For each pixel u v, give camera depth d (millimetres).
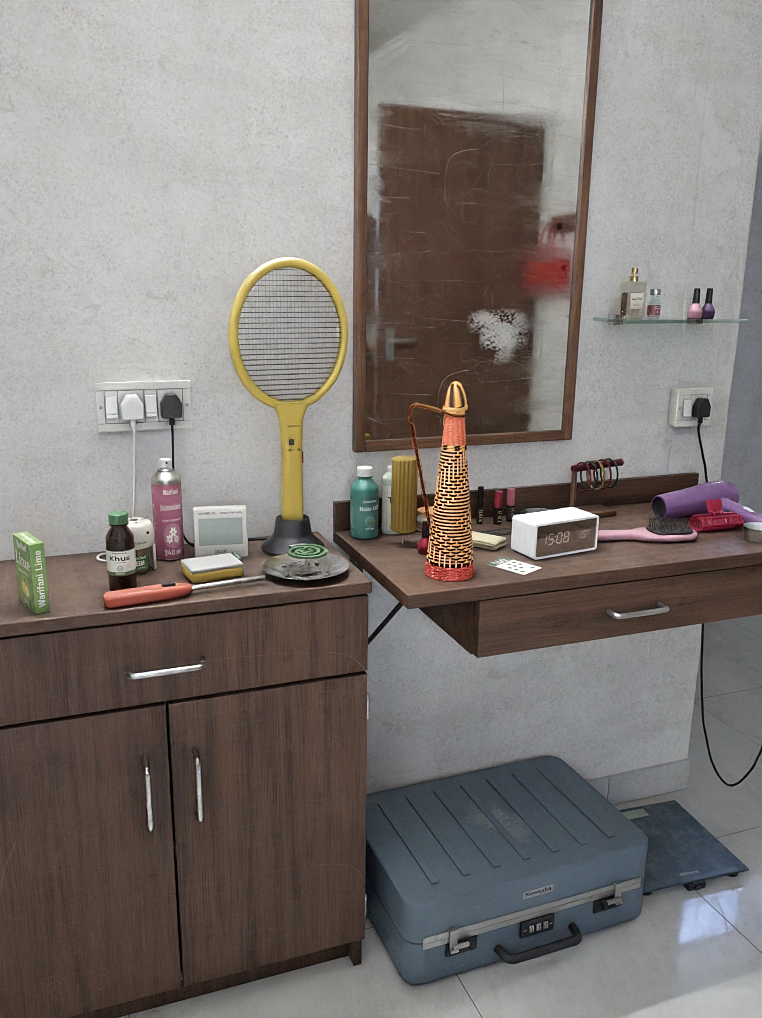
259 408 1661
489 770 2035
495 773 2023
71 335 1512
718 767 2415
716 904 1885
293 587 1445
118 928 1478
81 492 1583
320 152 1583
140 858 1460
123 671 1368
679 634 2182
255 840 1530
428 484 1829
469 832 1803
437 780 1992
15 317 1474
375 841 1774
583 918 1761
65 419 1542
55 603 1362
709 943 1774
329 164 1594
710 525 1781
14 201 1430
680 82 1803
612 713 2169
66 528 1590
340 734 1537
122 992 1511
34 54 1389
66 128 1431
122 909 1471
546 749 2122
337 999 1625
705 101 1835
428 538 1620
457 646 1956
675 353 1967
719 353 2009
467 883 1655
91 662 1346
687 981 1677
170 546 1562
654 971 1700
